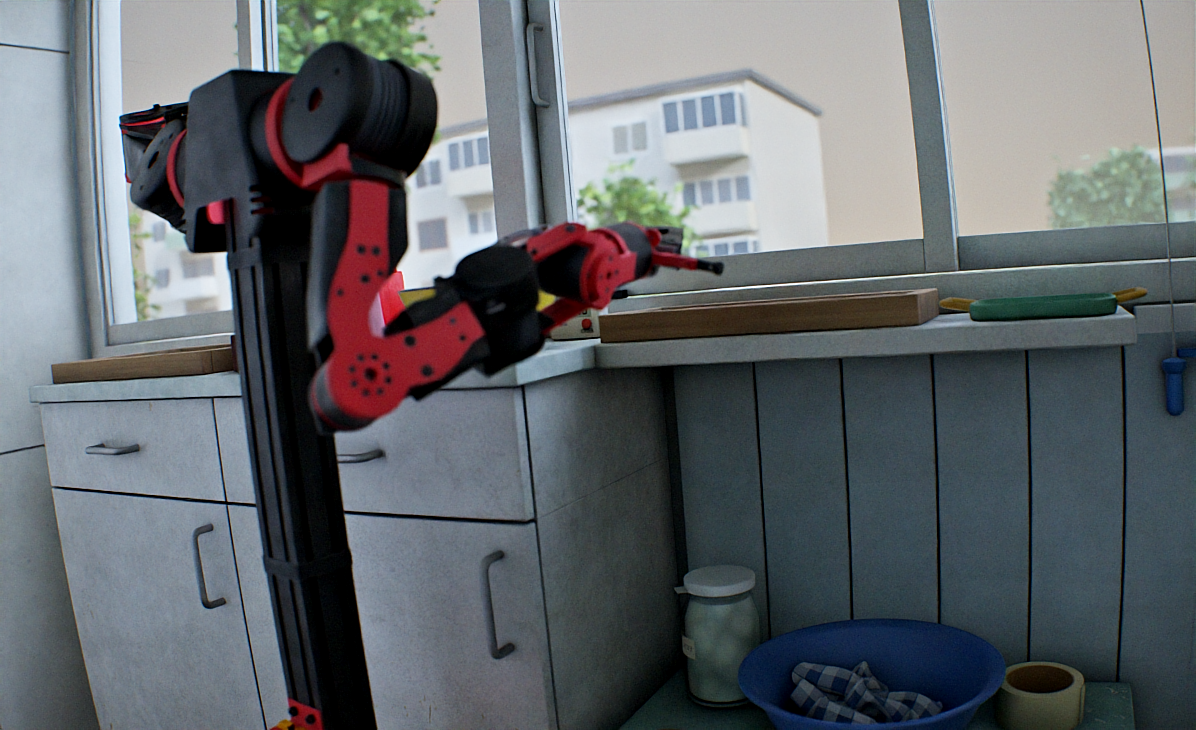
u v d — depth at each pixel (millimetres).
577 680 1078
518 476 997
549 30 1358
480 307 697
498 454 1006
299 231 777
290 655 843
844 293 1194
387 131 692
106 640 1437
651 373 1293
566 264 762
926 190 1140
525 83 1367
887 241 1173
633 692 1208
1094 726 942
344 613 859
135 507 1338
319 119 679
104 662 1452
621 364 1107
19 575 1777
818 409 1215
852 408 1194
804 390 1221
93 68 1898
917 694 1029
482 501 1023
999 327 905
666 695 1193
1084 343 867
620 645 1179
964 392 1125
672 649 1325
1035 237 1122
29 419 1827
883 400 1174
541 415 1032
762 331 1034
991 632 1137
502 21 1345
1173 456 1011
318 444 833
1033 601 1108
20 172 1811
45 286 1873
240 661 1263
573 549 1083
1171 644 1028
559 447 1064
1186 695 1022
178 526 1290
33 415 1837
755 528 1275
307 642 819
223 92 757
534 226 1377
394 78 697
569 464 1083
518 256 732
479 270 720
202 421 1233
